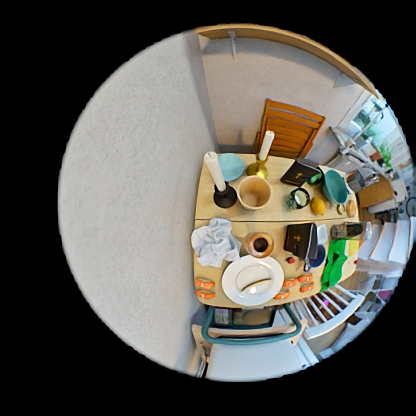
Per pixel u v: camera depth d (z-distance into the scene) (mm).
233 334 156
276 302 251
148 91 70
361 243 779
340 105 229
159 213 188
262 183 261
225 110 458
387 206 532
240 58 151
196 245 303
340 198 304
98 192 51
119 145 70
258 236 212
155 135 141
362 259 589
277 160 380
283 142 632
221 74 235
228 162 370
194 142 333
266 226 320
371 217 1022
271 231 316
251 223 322
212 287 270
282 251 300
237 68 205
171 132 190
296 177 303
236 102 404
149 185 154
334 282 230
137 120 85
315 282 262
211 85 292
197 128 333
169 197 226
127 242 96
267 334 152
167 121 162
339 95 174
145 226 144
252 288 254
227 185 261
